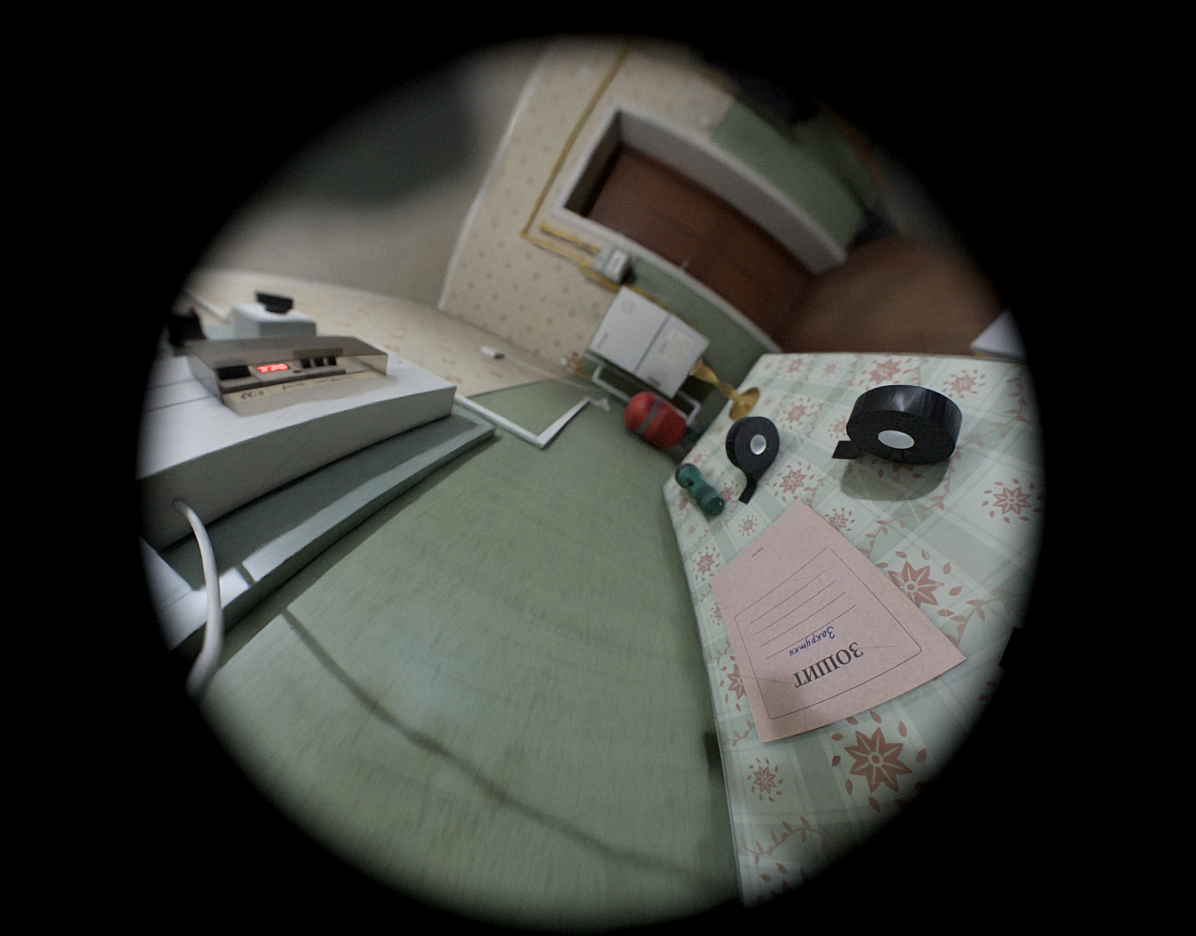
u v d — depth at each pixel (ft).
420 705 0.384
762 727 0.448
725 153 2.695
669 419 3.118
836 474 0.654
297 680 0.273
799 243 3.673
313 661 0.317
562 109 2.553
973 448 0.271
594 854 0.262
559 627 0.739
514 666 0.570
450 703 0.421
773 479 0.948
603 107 2.484
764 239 4.160
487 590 0.717
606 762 0.449
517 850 0.234
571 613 0.806
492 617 0.655
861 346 2.582
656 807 0.379
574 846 0.268
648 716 0.600
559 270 4.600
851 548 0.503
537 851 0.243
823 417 0.790
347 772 0.217
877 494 0.492
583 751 0.455
